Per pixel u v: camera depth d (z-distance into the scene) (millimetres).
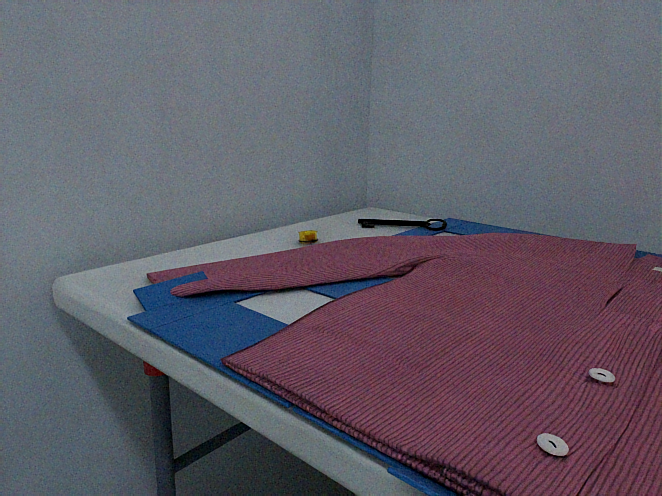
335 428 323
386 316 458
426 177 965
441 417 318
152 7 655
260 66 798
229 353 414
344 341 414
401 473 263
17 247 591
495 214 890
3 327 597
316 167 935
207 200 771
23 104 569
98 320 522
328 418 325
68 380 666
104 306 518
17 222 586
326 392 341
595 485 268
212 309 499
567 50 770
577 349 398
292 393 351
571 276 584
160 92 684
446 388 353
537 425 304
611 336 420
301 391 340
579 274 592
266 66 807
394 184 1014
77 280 580
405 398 340
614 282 567
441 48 898
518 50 815
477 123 880
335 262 619
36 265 610
